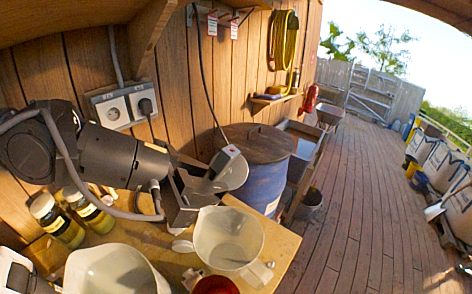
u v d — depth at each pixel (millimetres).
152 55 417
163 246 336
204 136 797
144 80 423
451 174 1050
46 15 90
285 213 1241
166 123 584
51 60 189
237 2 490
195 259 318
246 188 636
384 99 4054
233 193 674
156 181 139
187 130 688
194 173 220
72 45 216
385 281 720
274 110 1400
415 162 1801
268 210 755
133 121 421
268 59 982
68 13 124
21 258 100
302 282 869
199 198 186
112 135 114
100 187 434
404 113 3693
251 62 849
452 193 816
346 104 5051
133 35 293
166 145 202
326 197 1571
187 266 301
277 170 617
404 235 1017
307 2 1090
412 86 3120
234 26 561
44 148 63
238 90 865
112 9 186
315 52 1884
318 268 944
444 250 689
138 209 412
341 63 4559
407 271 713
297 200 1095
